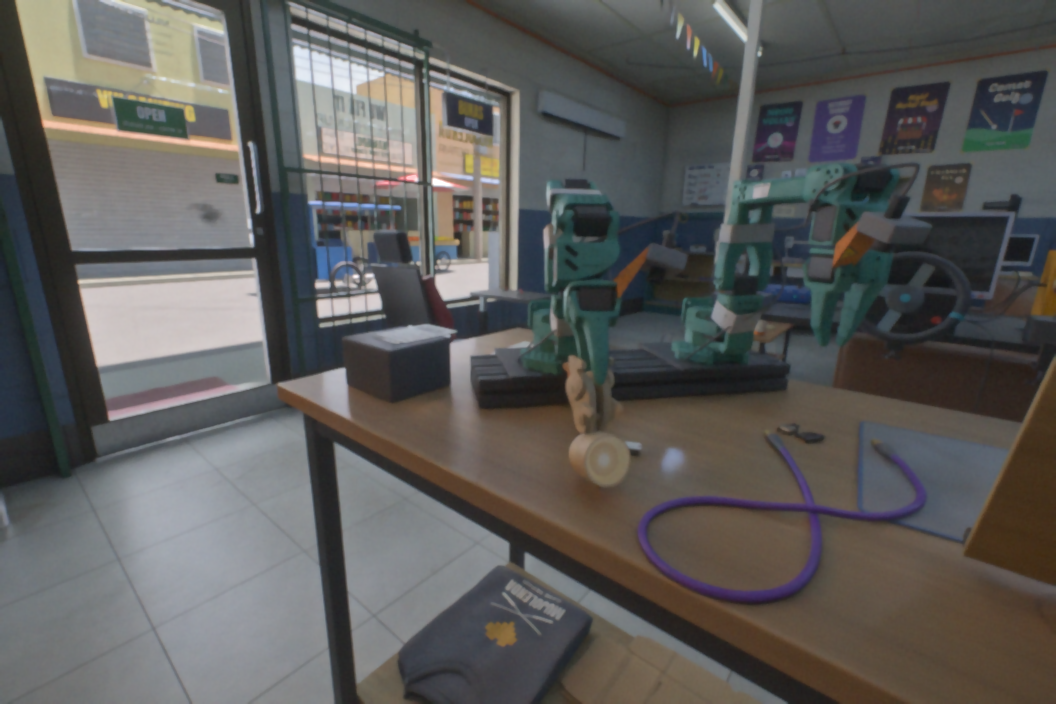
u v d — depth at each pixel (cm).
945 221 172.5
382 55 267.9
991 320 163.0
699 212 565.7
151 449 217.0
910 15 338.9
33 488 183.8
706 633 34.1
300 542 155.1
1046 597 31.0
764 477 45.6
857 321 47.1
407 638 119.6
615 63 446.4
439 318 240.9
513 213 393.0
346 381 69.6
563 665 92.6
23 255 177.2
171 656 113.5
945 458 49.6
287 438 230.5
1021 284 256.5
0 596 130.8
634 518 38.7
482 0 319.9
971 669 25.7
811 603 30.1
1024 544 30.0
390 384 62.1
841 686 25.9
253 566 143.9
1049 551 29.3
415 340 66.6
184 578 138.5
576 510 39.7
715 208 555.3
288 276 254.6
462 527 164.3
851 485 44.4
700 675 90.7
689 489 43.2
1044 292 158.6
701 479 45.0
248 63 224.2
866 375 214.3
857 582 32.0
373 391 65.1
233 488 186.1
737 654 32.9
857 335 216.1
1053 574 30.1
